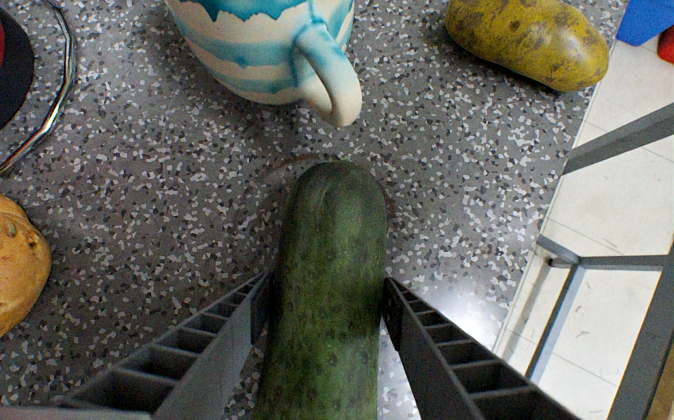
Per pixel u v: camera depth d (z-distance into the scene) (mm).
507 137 181
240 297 109
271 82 136
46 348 155
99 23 191
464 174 176
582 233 1065
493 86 187
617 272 1042
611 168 1112
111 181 172
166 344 78
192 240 166
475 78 188
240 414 151
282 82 137
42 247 155
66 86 176
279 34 112
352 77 110
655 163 1118
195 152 176
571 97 186
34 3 192
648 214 1082
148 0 194
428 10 196
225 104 182
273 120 180
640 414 251
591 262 870
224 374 83
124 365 65
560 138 181
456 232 169
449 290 164
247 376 154
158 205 170
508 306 162
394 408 152
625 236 1065
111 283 161
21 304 144
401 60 189
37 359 154
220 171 174
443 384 69
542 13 156
